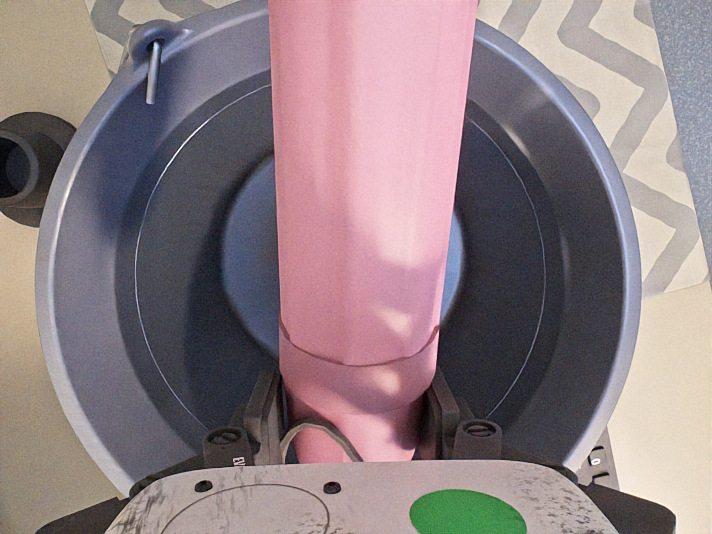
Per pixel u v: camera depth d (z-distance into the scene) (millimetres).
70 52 493
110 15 488
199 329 436
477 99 306
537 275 360
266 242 508
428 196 137
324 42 118
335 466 123
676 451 536
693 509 543
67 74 495
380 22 113
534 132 296
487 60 277
